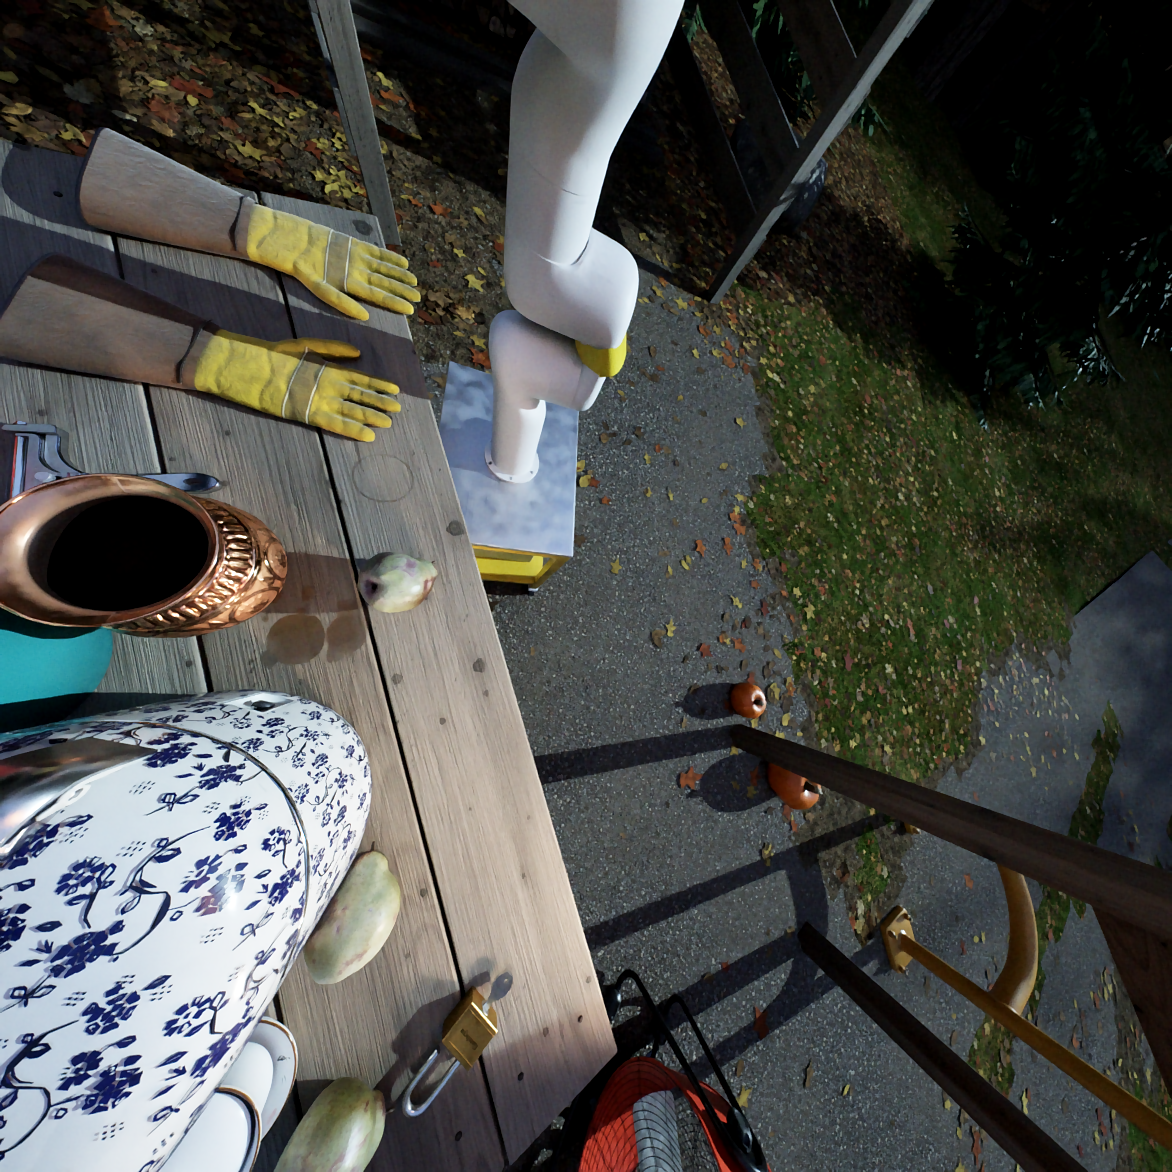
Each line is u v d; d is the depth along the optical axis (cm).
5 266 30.2
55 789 12.3
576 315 32.7
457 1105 30.9
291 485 35.6
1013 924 147.8
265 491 34.5
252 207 38.0
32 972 11.5
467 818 35.8
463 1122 30.9
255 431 35.2
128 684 28.0
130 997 12.3
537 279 29.9
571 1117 92.6
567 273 29.6
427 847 35.1
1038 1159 79.6
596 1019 36.9
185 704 21.3
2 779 11.9
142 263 34.3
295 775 20.6
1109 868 58.8
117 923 12.5
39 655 23.2
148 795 14.5
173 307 33.0
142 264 34.3
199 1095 13.6
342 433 37.8
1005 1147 85.1
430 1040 31.1
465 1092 31.3
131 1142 12.1
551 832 38.9
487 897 35.1
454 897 34.0
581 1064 35.5
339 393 38.2
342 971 24.8
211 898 14.2
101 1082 11.7
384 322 43.3
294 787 20.0
